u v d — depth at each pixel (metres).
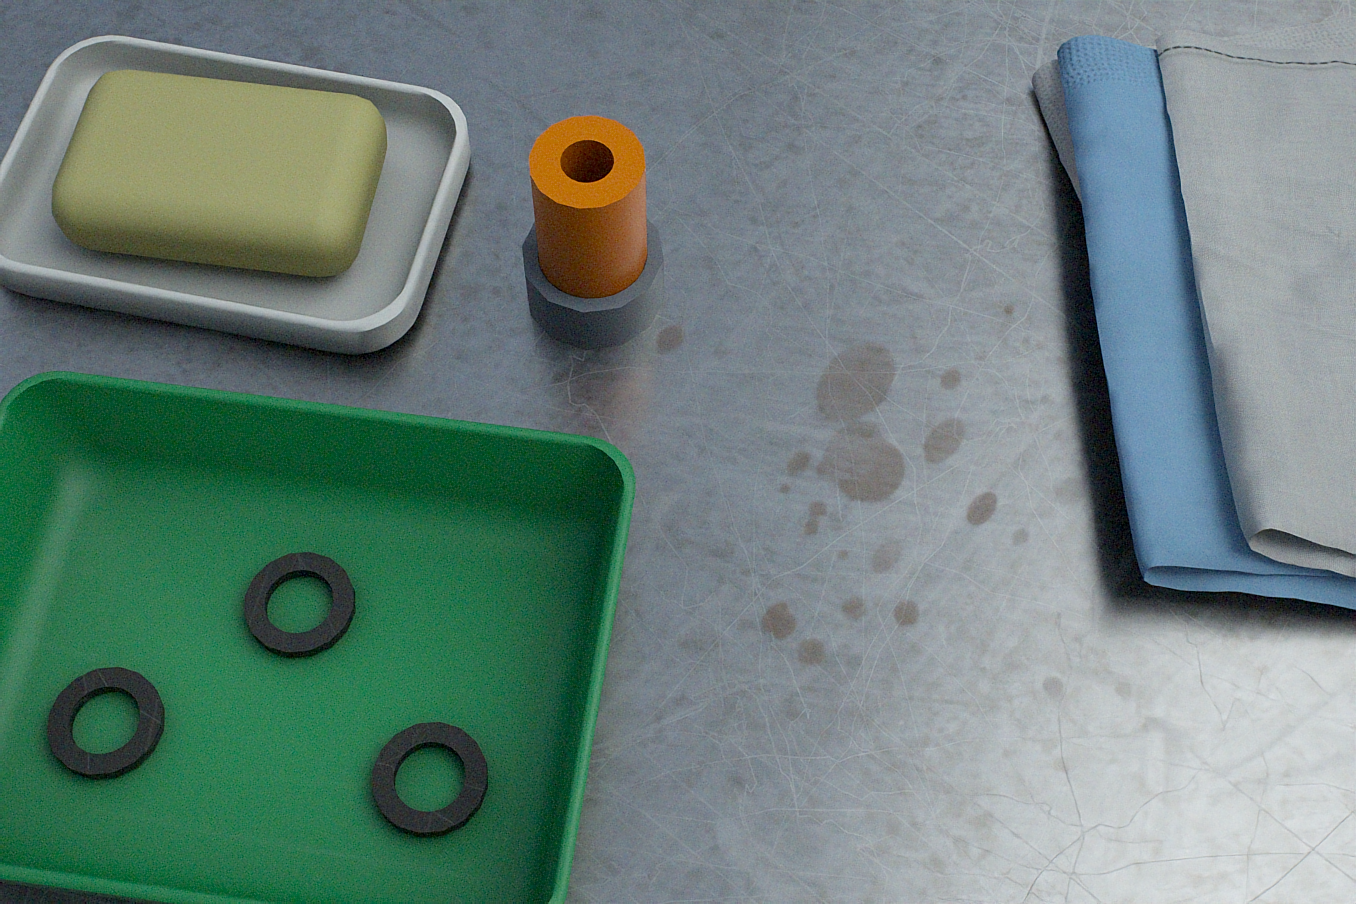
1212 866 0.374
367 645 0.394
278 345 0.436
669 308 0.442
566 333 0.432
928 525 0.413
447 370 0.432
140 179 0.428
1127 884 0.372
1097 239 0.429
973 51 0.483
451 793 0.377
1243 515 0.384
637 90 0.476
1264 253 0.428
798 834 0.377
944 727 0.388
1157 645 0.398
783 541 0.410
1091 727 0.389
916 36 0.485
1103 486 0.418
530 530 0.406
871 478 0.418
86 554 0.404
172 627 0.396
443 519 0.408
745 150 0.466
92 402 0.400
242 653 0.393
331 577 0.397
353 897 0.365
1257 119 0.449
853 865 0.373
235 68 0.463
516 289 0.444
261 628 0.391
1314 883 0.372
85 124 0.437
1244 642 0.399
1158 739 0.387
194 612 0.398
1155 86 0.458
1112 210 0.432
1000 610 0.402
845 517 0.413
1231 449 0.393
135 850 0.371
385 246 0.447
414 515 0.408
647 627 0.400
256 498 0.410
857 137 0.468
